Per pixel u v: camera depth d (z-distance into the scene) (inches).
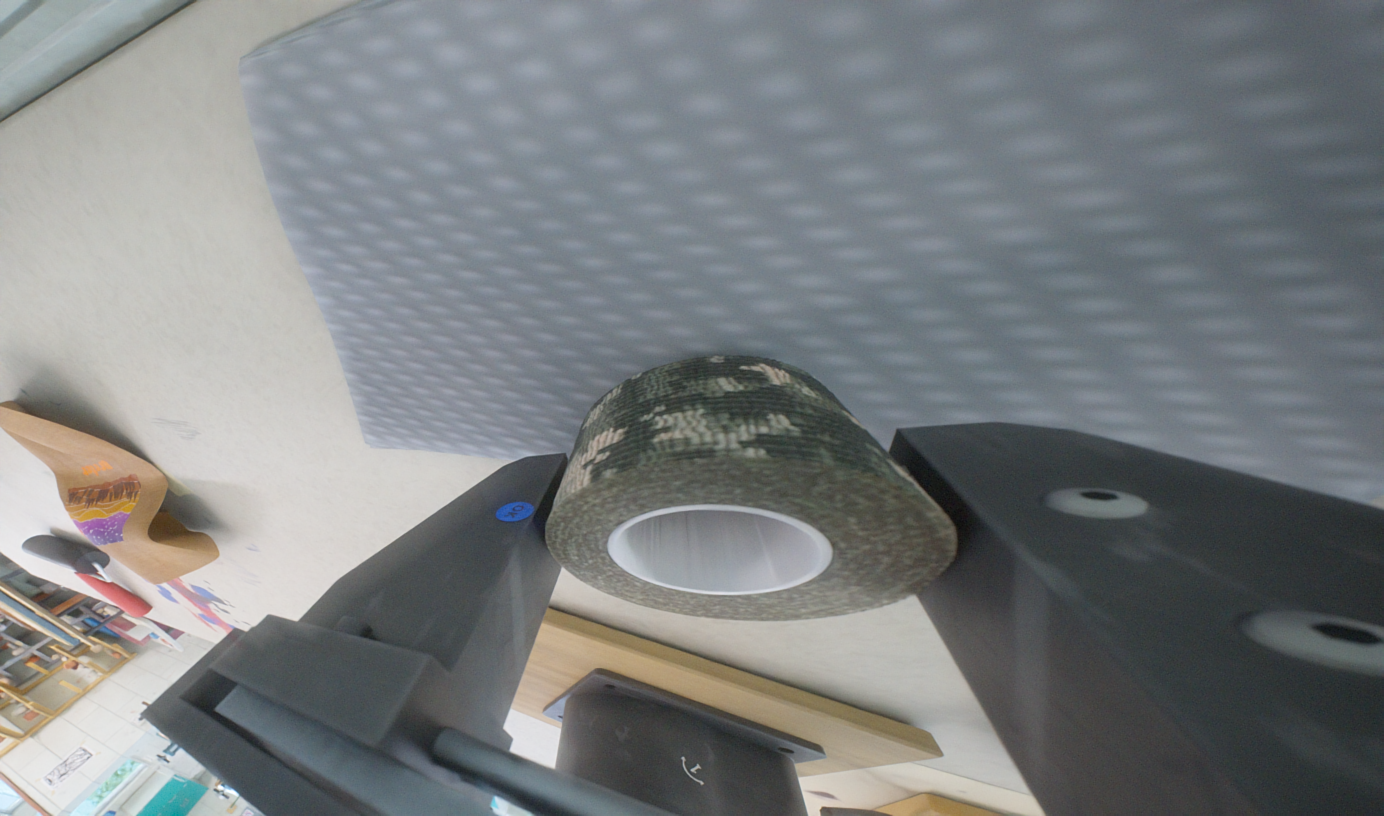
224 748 1.98
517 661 2.67
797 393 2.52
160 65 3.47
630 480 2.29
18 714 122.09
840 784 7.42
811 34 2.15
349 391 5.26
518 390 4.21
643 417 2.71
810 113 2.32
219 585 13.50
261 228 4.16
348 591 2.90
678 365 3.23
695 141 2.56
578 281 3.34
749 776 6.06
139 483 9.51
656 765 5.96
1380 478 2.45
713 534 3.26
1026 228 2.32
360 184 3.40
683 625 5.99
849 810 6.60
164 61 3.44
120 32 3.47
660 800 5.58
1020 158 2.17
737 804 5.73
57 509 14.52
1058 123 2.06
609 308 3.39
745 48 2.26
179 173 4.08
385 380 4.77
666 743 6.23
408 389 4.74
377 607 2.62
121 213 4.68
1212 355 2.36
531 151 2.90
